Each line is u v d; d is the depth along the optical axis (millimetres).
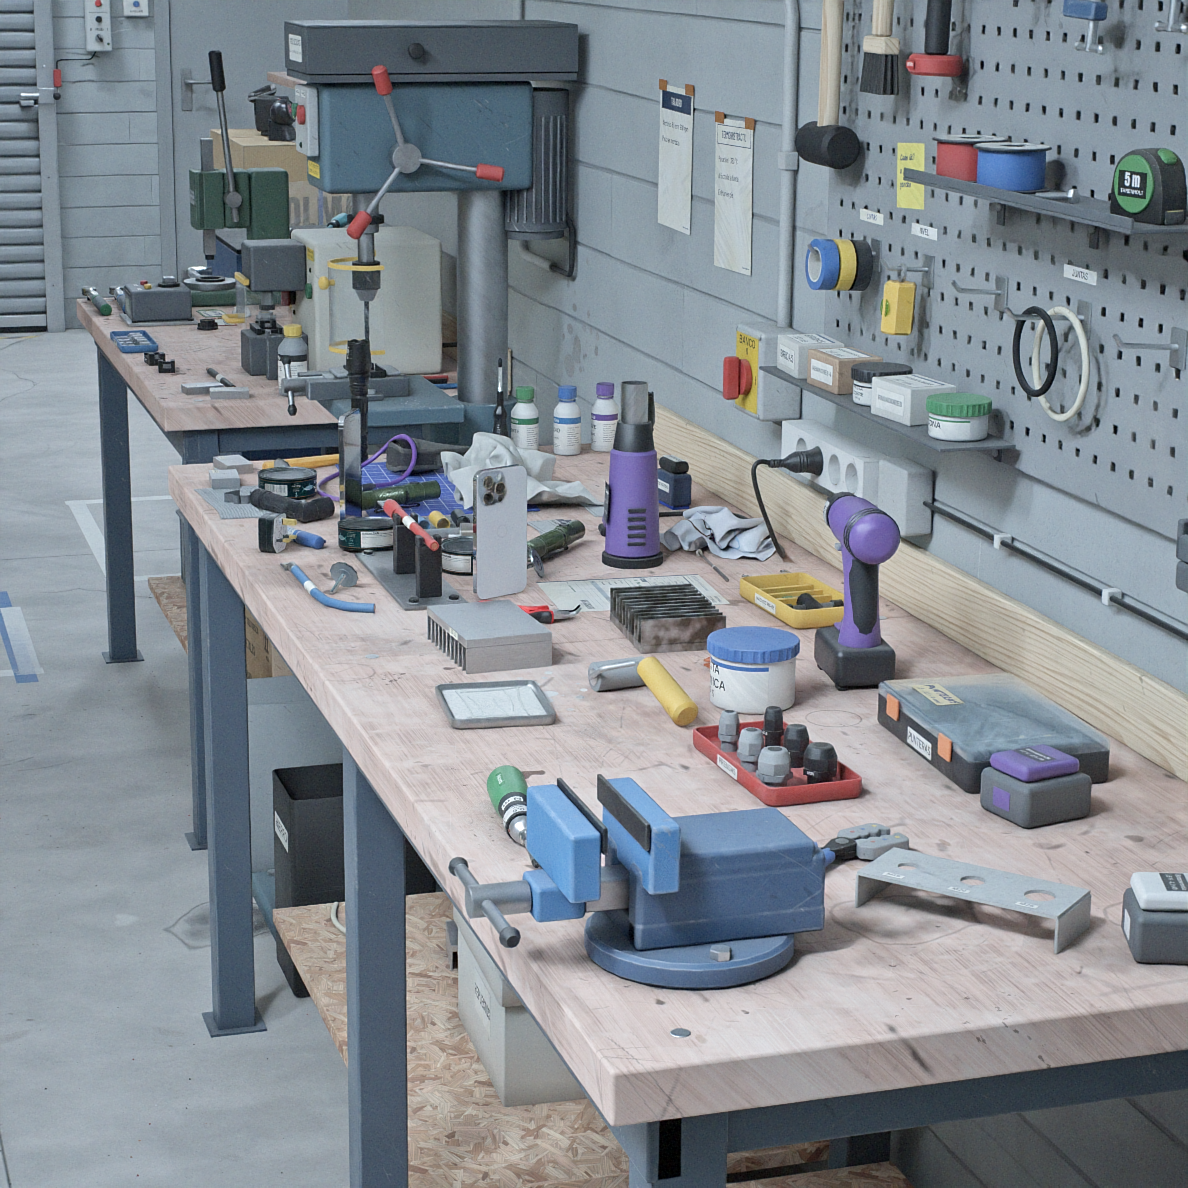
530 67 4174
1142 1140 2660
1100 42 2591
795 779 2479
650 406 3458
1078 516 2705
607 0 4106
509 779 2377
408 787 2458
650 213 3974
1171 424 2477
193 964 4314
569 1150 3244
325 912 4012
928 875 2152
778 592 3143
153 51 10726
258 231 5823
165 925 4480
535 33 4163
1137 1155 2672
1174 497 2481
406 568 3229
